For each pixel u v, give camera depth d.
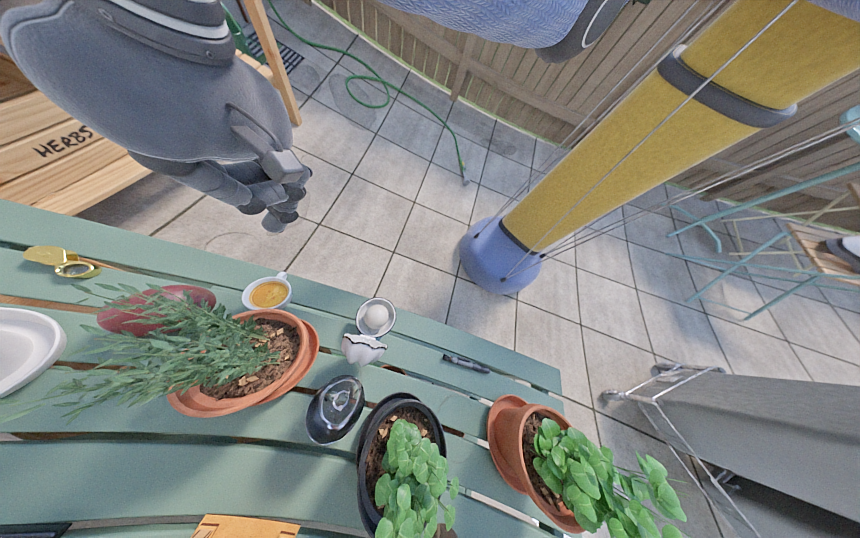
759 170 2.334
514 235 1.457
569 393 1.359
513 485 0.467
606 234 2.042
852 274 1.600
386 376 0.486
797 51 0.711
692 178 2.464
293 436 0.422
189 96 0.181
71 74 0.166
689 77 0.782
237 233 1.207
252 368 0.261
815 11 0.684
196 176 0.214
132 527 0.377
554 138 2.337
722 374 1.366
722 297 2.027
